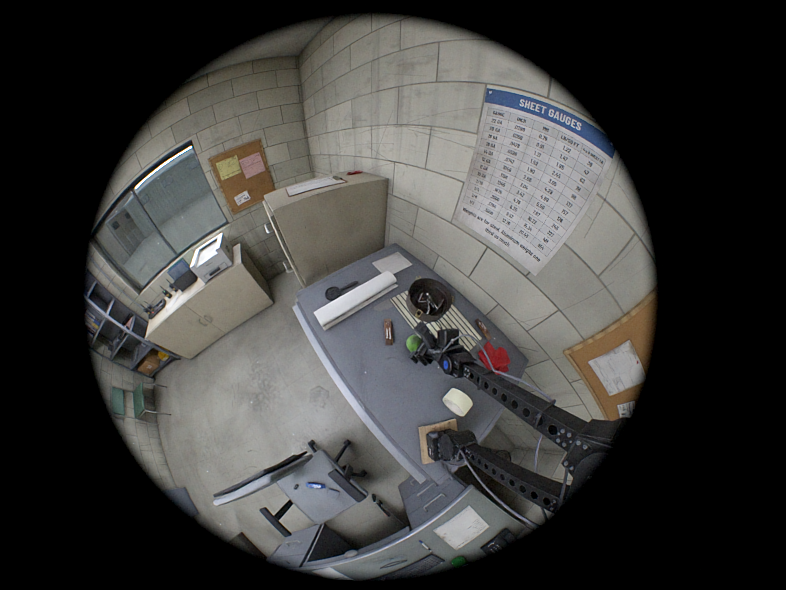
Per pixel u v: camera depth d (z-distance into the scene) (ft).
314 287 2.689
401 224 2.974
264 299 5.415
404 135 1.662
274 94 1.817
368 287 2.462
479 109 0.745
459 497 1.027
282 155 3.583
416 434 1.415
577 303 0.928
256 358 4.601
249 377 4.177
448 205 1.937
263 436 3.107
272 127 2.670
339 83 1.447
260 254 5.649
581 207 0.554
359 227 2.959
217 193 3.041
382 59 0.724
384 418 1.550
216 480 1.606
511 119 0.595
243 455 2.561
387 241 3.673
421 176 1.972
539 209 0.968
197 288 3.333
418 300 2.467
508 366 1.795
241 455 2.541
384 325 2.214
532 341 1.672
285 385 4.170
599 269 0.590
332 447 3.176
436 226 2.335
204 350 4.500
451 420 1.438
